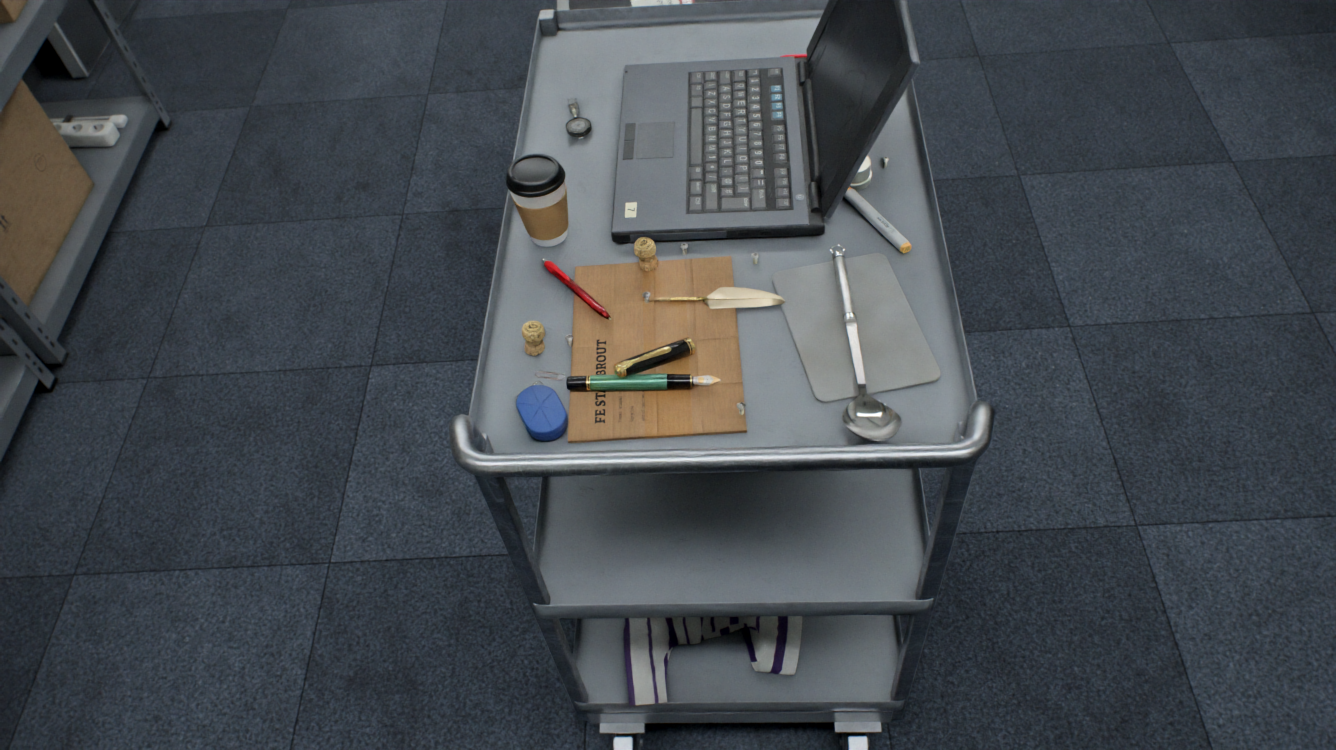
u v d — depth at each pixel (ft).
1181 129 8.624
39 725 6.122
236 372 7.723
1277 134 8.502
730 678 5.320
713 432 3.478
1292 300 7.416
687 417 3.524
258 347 7.862
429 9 10.575
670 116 4.435
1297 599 6.039
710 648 5.428
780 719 5.334
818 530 4.523
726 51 4.822
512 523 3.786
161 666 6.299
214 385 7.660
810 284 3.864
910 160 4.264
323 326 7.948
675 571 4.451
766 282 3.901
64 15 9.885
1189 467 6.634
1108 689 5.796
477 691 6.056
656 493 4.700
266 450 7.254
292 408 7.471
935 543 3.841
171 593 6.606
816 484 4.668
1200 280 7.594
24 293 7.810
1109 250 7.843
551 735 5.864
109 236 8.772
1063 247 7.897
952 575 6.291
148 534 6.894
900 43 3.521
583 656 5.451
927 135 8.810
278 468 7.151
